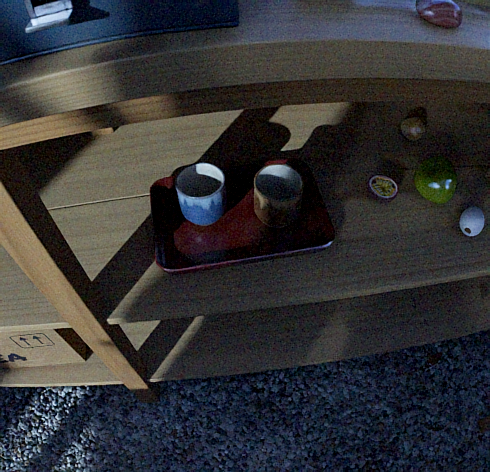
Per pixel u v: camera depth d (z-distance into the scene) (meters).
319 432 0.855
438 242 0.559
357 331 0.810
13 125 0.284
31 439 0.943
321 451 0.844
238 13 0.207
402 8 0.218
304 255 0.585
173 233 0.632
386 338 0.789
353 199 0.625
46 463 0.903
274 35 0.205
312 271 0.569
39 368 0.872
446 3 0.188
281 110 0.762
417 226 0.580
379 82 0.258
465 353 0.889
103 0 0.199
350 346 0.796
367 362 0.920
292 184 0.587
